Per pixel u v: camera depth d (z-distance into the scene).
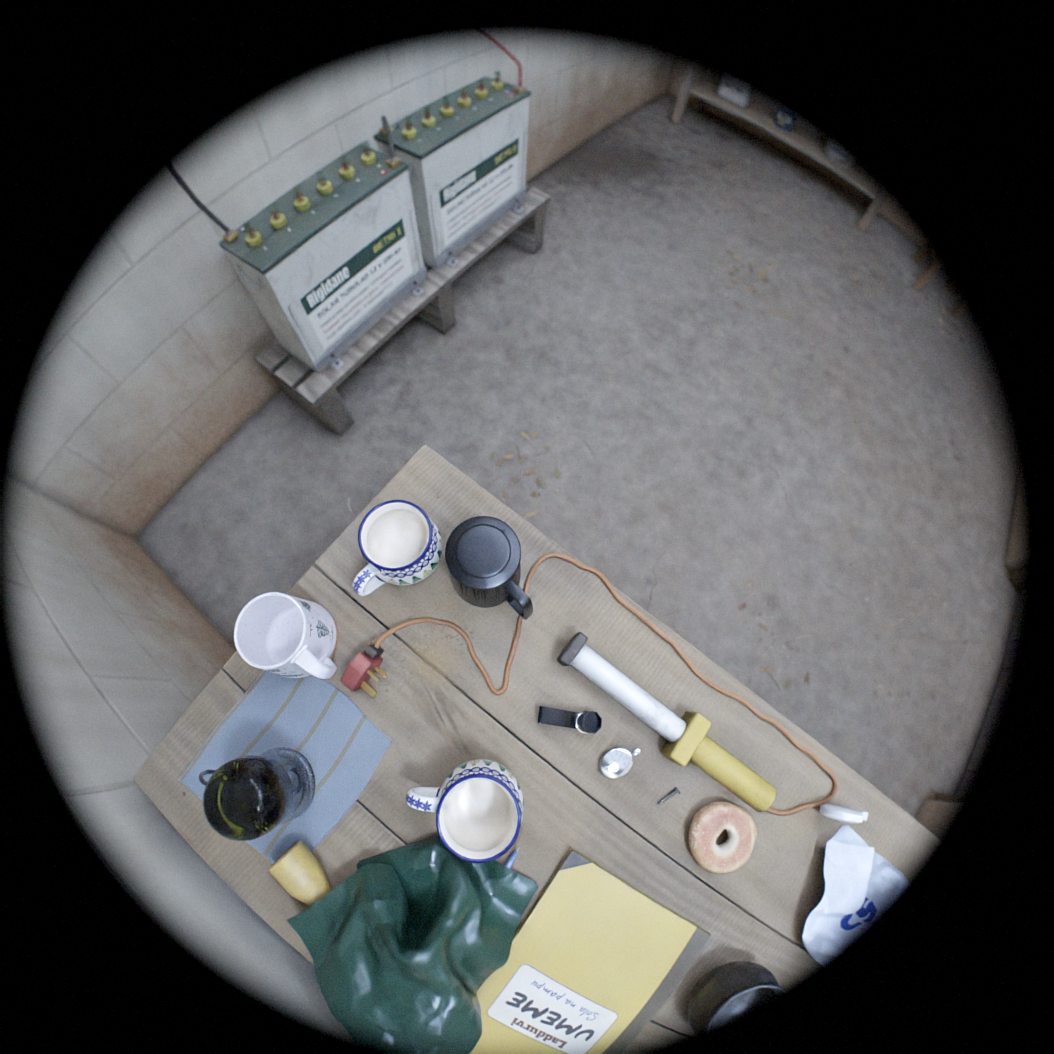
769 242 1.924
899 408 1.684
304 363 1.376
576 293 1.772
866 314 1.827
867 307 1.841
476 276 1.782
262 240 1.004
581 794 0.539
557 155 2.002
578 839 0.524
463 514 0.637
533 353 1.679
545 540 0.630
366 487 1.504
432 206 1.279
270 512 1.469
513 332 1.704
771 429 1.622
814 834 0.528
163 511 1.458
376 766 0.539
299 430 1.558
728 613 1.420
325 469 1.518
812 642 1.401
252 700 0.555
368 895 0.445
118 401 1.104
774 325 1.770
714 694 0.577
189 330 1.164
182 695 0.862
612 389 1.644
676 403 1.637
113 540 1.247
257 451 1.531
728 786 0.519
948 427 1.674
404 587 0.605
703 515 1.513
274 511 1.470
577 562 0.616
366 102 1.105
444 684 0.571
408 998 0.387
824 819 0.533
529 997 0.460
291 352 1.377
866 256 1.953
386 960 0.401
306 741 0.545
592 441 1.580
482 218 1.506
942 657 1.395
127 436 1.191
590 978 0.468
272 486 1.495
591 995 0.461
